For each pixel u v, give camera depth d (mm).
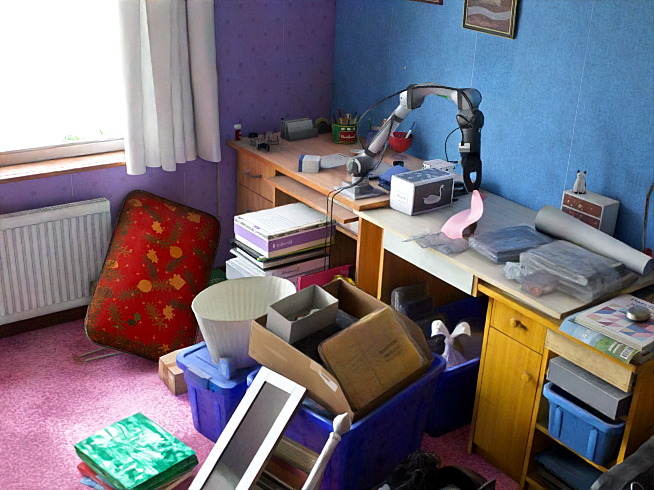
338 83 3918
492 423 2646
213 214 3818
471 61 3150
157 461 2516
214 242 3529
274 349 2392
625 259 2482
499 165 3135
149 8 3133
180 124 3436
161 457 2535
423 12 3321
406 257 2786
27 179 3195
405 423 2530
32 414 2890
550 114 2876
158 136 3437
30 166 3292
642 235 2558
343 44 3823
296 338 2385
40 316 3457
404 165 3396
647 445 2089
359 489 2428
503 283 2384
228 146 3735
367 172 2986
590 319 2158
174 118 3427
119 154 3500
